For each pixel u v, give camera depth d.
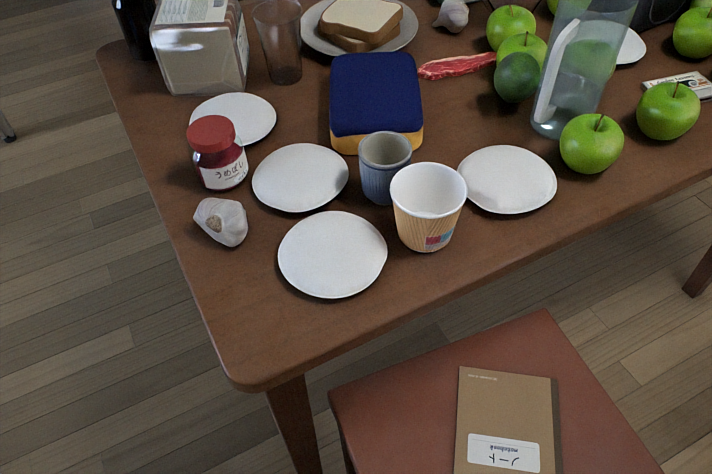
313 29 1.004
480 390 0.868
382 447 0.822
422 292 0.667
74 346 1.429
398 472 0.799
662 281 1.505
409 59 0.875
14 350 1.426
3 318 1.487
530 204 0.725
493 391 0.867
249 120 0.832
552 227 0.724
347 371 1.366
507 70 0.800
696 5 0.959
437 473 0.797
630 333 1.410
